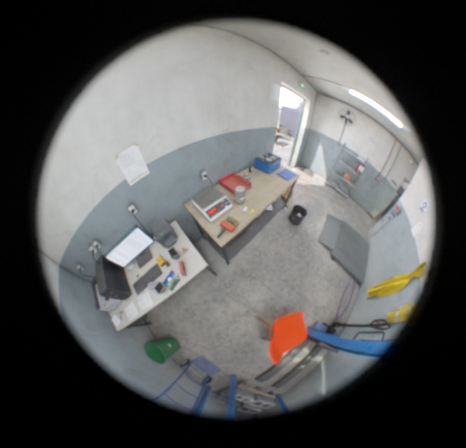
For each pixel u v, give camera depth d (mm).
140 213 897
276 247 1846
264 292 1425
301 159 3515
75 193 236
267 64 487
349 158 2056
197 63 283
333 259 1578
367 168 1668
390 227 894
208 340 974
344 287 1241
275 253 1784
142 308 649
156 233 977
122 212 724
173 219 1293
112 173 491
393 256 566
